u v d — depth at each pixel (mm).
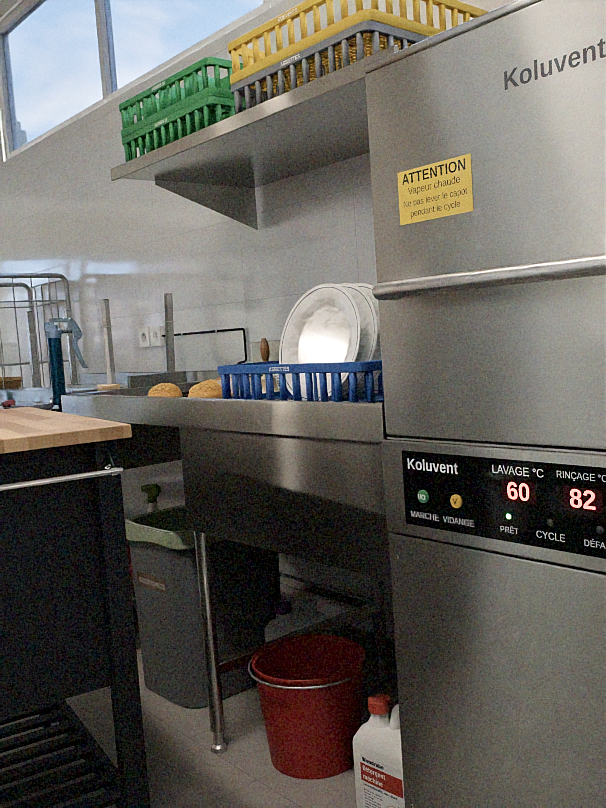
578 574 1141
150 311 3479
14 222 4507
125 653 1547
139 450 2752
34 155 4209
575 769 1180
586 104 1062
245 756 2054
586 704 1154
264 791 1889
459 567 1306
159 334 3408
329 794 1858
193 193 2656
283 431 1631
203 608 2047
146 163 2320
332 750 1919
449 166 1241
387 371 1389
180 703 2357
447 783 1379
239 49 2034
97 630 1550
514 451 1196
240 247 2940
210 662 2058
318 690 1882
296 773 1931
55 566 1503
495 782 1298
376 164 1356
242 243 2928
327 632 2317
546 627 1191
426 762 1412
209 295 3125
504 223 1178
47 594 1498
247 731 2184
